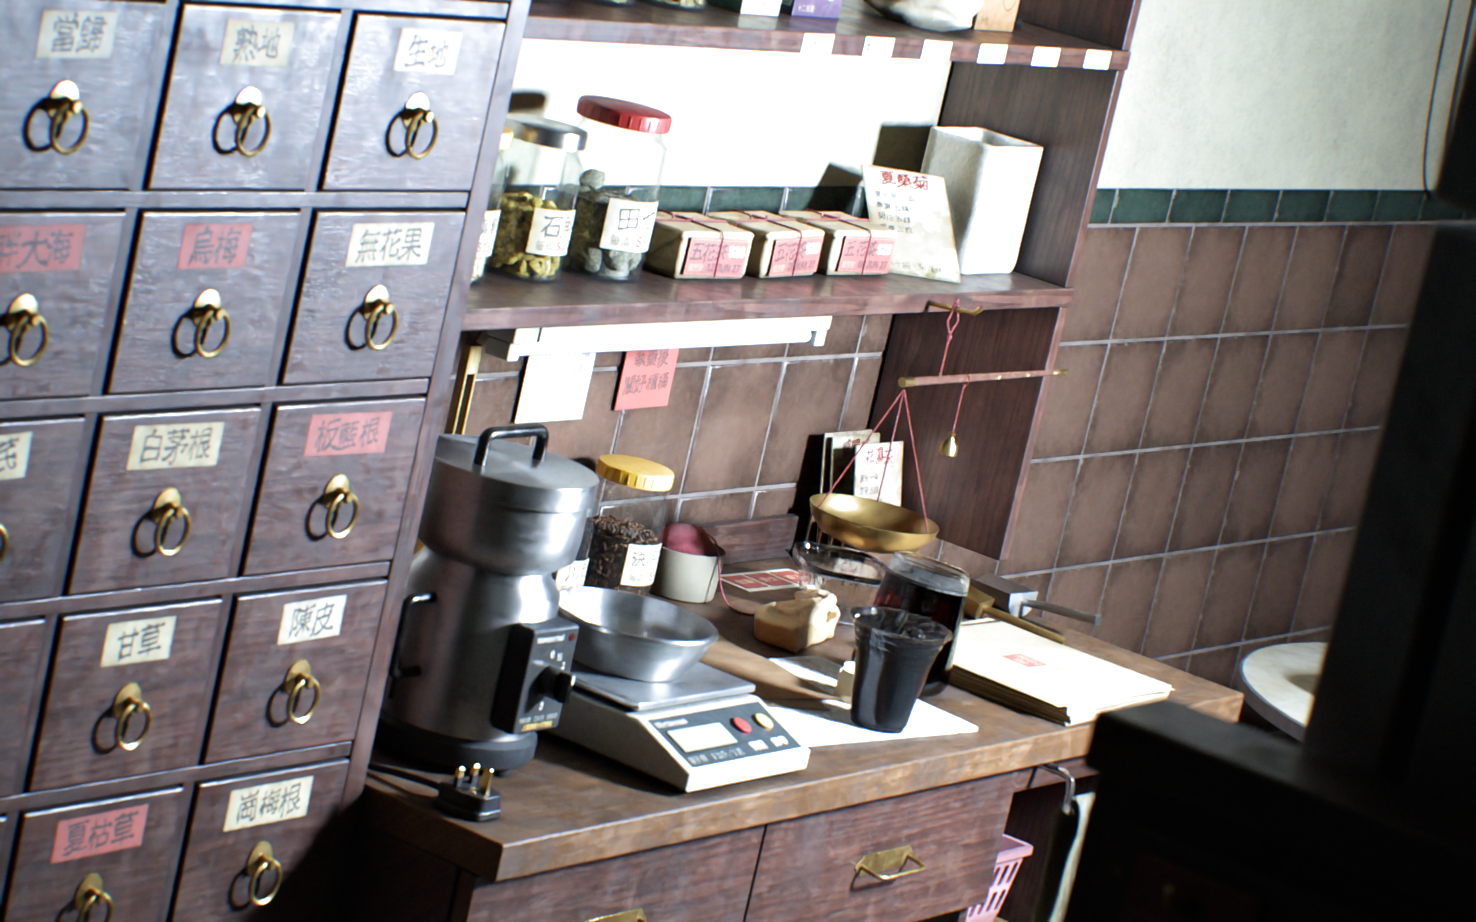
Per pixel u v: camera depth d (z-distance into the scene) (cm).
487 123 373.2
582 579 461.7
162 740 361.2
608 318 429.7
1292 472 623.7
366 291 365.9
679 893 411.0
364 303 365.9
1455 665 204.5
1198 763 201.7
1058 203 505.3
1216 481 604.2
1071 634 506.1
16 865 350.4
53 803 352.4
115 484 346.5
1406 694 206.7
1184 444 593.0
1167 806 203.4
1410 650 206.0
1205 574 610.1
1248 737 205.9
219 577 361.0
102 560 348.0
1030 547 564.9
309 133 353.5
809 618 470.4
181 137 340.6
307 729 377.3
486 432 393.5
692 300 441.6
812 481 515.3
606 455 471.3
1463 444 204.0
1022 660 479.0
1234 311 593.2
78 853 356.4
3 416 333.7
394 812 386.1
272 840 377.9
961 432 513.9
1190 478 597.3
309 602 372.1
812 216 479.7
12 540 338.3
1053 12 504.6
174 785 365.4
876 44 455.2
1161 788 202.9
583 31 412.0
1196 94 565.5
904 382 473.4
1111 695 472.5
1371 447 643.7
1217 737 204.6
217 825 370.8
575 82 451.9
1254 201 588.3
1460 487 204.6
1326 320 618.1
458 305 377.5
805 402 508.3
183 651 359.9
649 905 407.1
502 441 405.4
